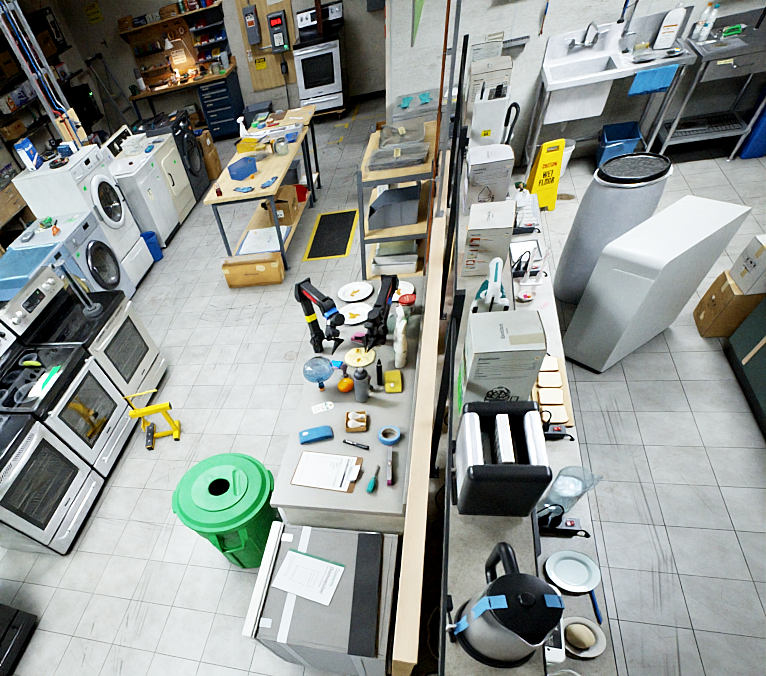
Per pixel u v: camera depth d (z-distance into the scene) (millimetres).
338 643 1633
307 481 1985
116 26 7314
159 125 5773
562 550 1584
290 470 2049
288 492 1979
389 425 2077
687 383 2905
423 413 1617
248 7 6714
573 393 3058
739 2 3739
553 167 4144
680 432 2714
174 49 7414
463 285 1514
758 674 1958
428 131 2629
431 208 2387
